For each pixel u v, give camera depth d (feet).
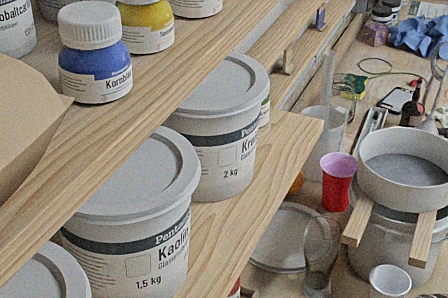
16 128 1.181
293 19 4.492
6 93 1.174
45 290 1.796
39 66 1.701
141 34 1.713
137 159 2.302
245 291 4.291
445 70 6.586
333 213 5.046
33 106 1.228
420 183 4.214
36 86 1.248
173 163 2.284
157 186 2.177
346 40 7.145
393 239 4.052
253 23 2.063
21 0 1.667
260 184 3.000
